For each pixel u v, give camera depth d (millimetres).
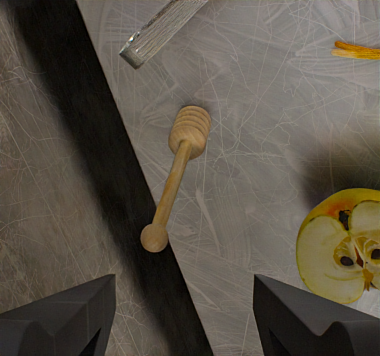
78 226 355
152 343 430
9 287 285
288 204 395
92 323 151
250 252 421
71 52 378
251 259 424
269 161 380
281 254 418
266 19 332
